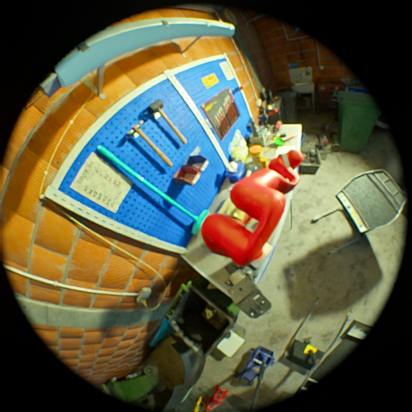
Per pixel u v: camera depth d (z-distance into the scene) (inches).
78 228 17.18
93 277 20.77
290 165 13.95
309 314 26.47
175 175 29.98
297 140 35.17
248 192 9.31
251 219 32.48
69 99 8.02
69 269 15.79
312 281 34.47
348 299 19.33
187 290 32.96
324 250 36.90
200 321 35.65
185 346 35.44
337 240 34.20
